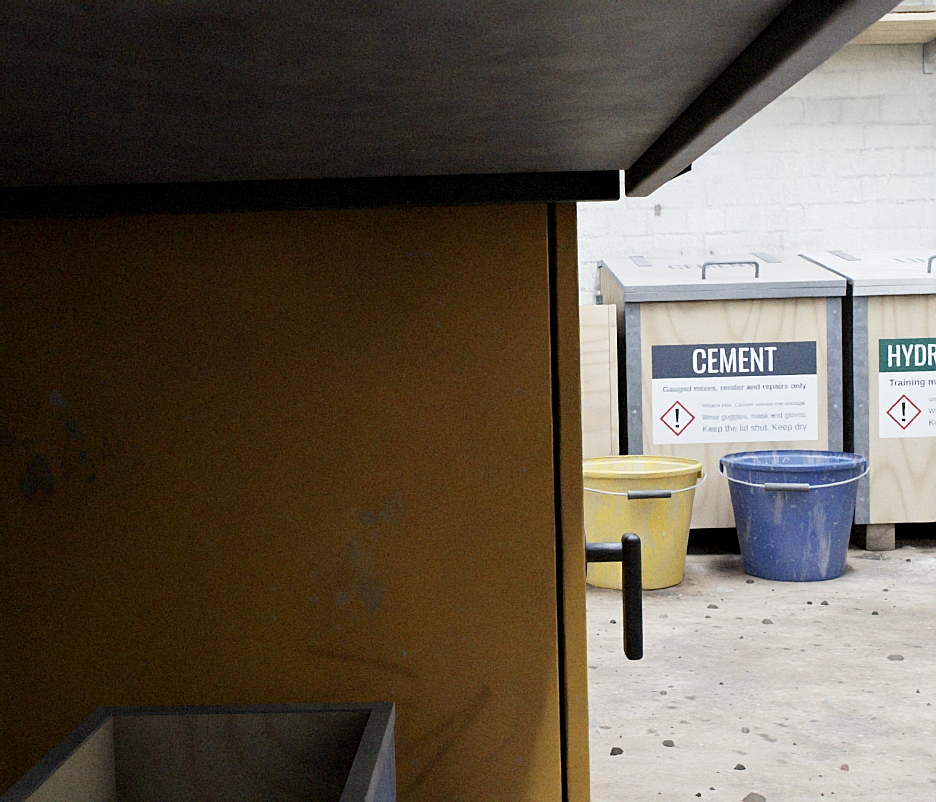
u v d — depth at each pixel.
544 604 0.838
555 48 0.438
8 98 0.499
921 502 2.748
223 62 0.446
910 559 2.656
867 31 3.026
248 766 0.685
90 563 0.836
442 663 0.840
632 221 3.213
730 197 3.210
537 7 0.383
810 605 2.243
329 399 0.830
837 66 3.192
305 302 0.826
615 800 1.333
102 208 0.786
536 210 0.823
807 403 2.735
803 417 2.737
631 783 1.382
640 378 2.731
